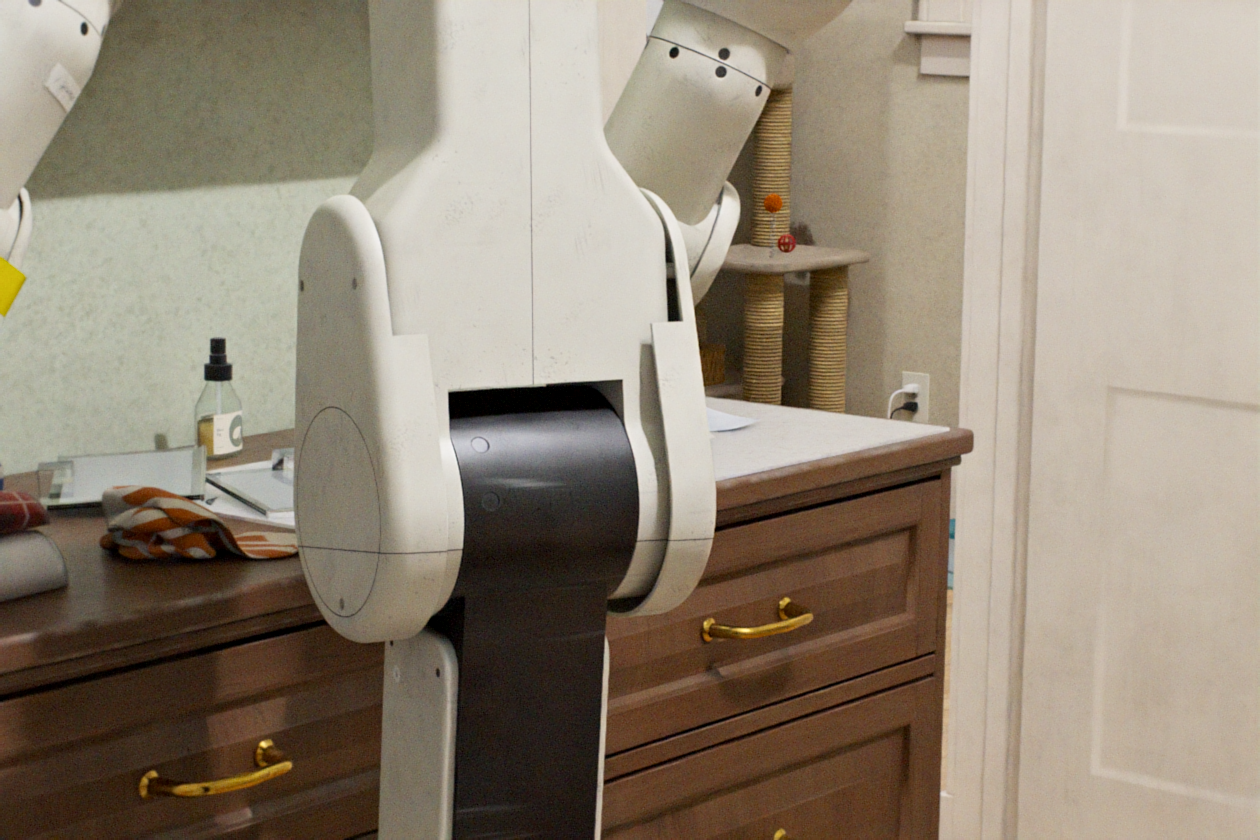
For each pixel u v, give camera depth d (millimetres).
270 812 2260
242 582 2206
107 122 2716
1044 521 4062
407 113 1864
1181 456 3916
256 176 2871
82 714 2099
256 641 2230
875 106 6913
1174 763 3972
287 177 2904
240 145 2850
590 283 1877
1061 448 4032
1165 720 3972
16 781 2064
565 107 1866
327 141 2942
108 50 2708
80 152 2695
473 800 1886
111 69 2713
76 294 2709
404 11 1860
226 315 2859
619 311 1886
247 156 2859
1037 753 4107
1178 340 3899
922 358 6913
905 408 6897
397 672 1927
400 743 1930
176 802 2184
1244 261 3826
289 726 2266
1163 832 3990
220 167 2833
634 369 1892
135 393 2778
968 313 4153
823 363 6887
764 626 2669
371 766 2354
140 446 2790
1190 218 3870
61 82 1695
